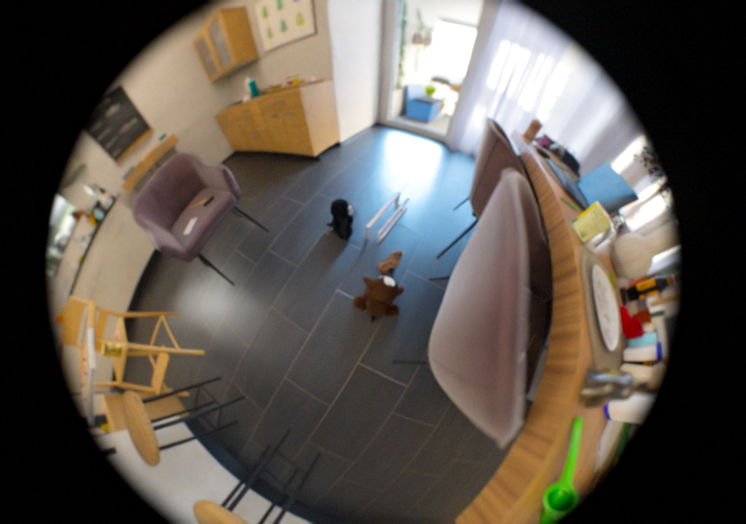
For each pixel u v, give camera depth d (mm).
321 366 780
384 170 1353
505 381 94
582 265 160
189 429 409
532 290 438
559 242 229
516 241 135
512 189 172
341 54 607
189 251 539
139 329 729
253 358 777
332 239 1064
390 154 1478
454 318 250
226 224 1160
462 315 216
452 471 465
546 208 294
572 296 162
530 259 366
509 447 464
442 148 1610
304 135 1119
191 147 1049
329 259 1010
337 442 605
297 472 488
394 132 1747
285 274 975
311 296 923
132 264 692
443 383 270
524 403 219
